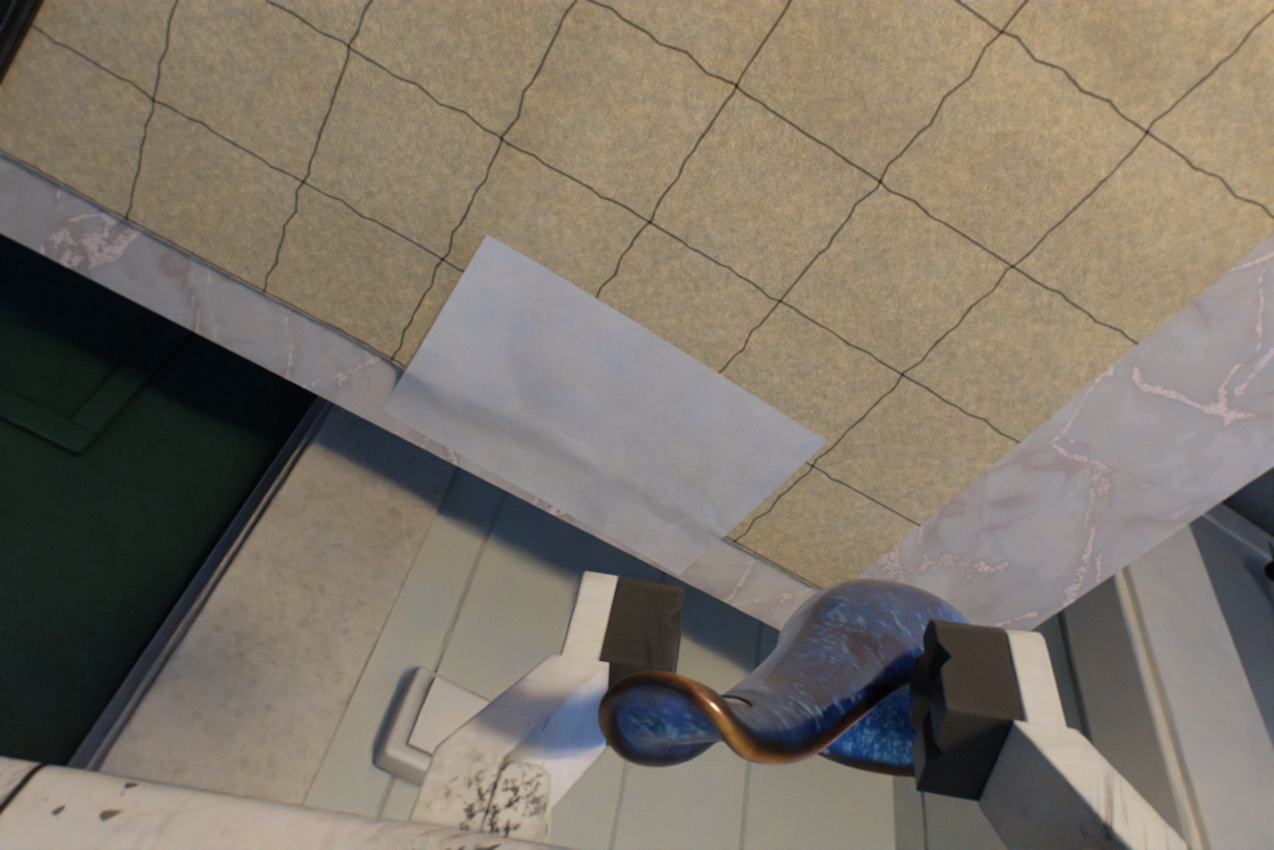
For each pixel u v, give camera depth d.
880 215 0.446
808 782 0.774
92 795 0.097
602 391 0.535
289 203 0.491
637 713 0.097
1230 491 0.517
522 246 0.484
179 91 0.461
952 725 0.123
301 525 0.659
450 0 0.415
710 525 0.587
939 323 0.476
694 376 0.519
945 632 0.132
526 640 0.714
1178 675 0.651
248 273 0.522
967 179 0.427
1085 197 0.423
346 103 0.452
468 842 0.096
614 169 0.452
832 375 0.505
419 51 0.431
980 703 0.122
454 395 0.553
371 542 0.680
